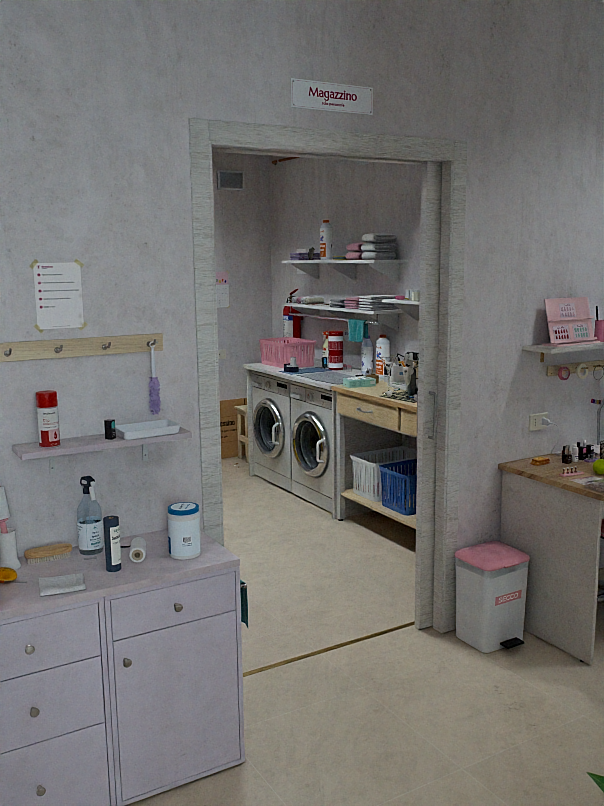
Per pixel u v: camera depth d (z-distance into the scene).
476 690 3.152
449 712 3.002
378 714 2.994
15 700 2.263
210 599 2.539
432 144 3.188
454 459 3.506
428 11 3.097
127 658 2.421
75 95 2.475
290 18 2.805
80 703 2.365
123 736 2.454
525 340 3.636
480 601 3.416
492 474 3.657
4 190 2.412
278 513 5.355
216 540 2.955
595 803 2.497
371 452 5.202
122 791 2.481
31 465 2.578
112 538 2.445
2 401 2.502
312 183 6.163
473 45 3.233
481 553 3.472
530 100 3.433
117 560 2.464
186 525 2.536
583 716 2.967
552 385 3.772
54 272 2.522
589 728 2.891
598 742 2.808
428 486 3.547
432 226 3.340
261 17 2.749
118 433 2.614
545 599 3.504
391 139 3.084
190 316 2.782
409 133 3.137
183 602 2.491
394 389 4.829
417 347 5.238
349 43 2.940
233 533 4.976
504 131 3.385
